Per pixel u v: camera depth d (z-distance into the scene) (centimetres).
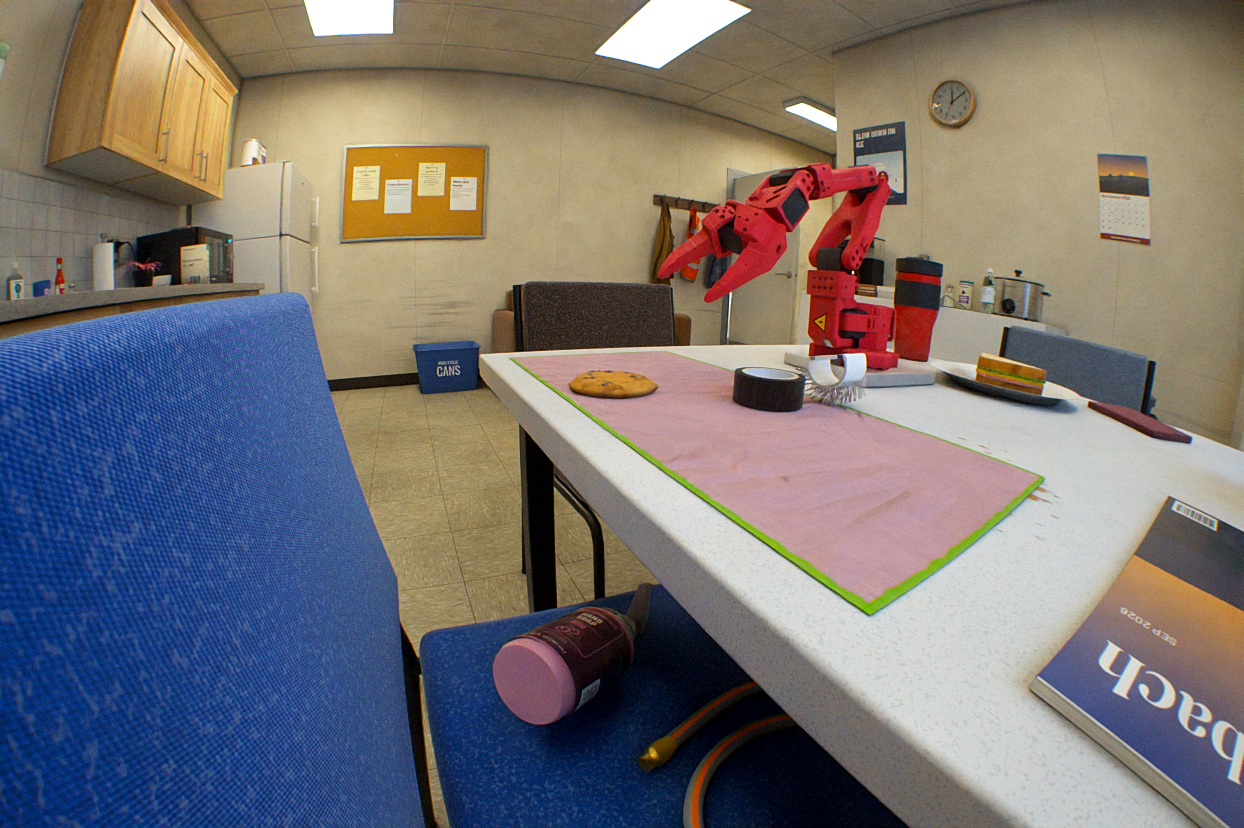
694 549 16.0
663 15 231.3
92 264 107.4
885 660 10.0
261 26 173.8
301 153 277.4
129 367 8.1
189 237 150.9
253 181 210.3
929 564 13.9
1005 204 171.8
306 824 8.5
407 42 248.8
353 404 303.9
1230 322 68.7
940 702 8.1
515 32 255.3
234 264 219.2
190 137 141.6
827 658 10.4
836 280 45.0
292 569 16.9
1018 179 160.7
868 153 246.5
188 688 6.9
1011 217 170.4
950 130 189.4
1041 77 127.4
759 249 37.7
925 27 177.7
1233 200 53.4
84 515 5.3
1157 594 8.2
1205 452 22.9
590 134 372.5
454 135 326.3
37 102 45.9
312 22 189.4
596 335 118.4
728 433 28.6
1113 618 8.2
